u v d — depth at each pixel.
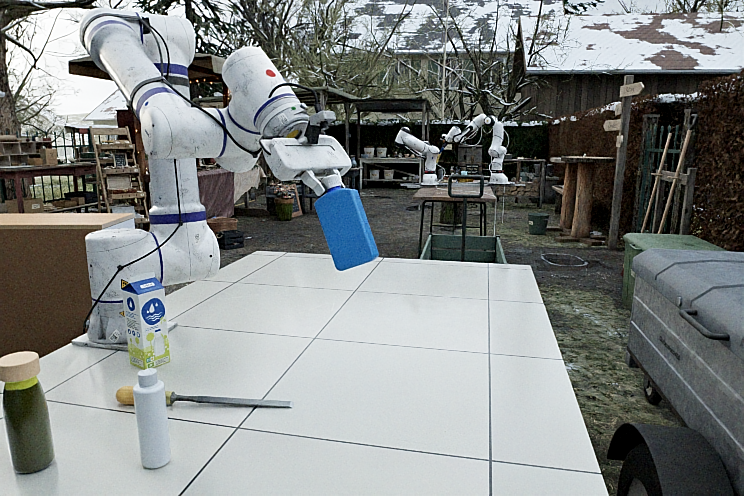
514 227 7.529
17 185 6.720
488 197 4.459
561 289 4.408
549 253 5.816
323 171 1.009
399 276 2.121
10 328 2.414
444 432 0.995
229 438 0.971
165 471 0.871
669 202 4.146
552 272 5.003
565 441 0.964
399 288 1.952
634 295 1.956
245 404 1.082
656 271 1.677
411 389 1.167
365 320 1.608
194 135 1.001
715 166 4.139
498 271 2.207
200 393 1.142
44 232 2.320
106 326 1.385
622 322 3.638
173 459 0.904
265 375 1.232
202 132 1.009
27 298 2.384
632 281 3.805
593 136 8.277
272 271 2.190
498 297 1.846
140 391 0.843
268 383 1.192
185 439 0.965
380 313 1.673
